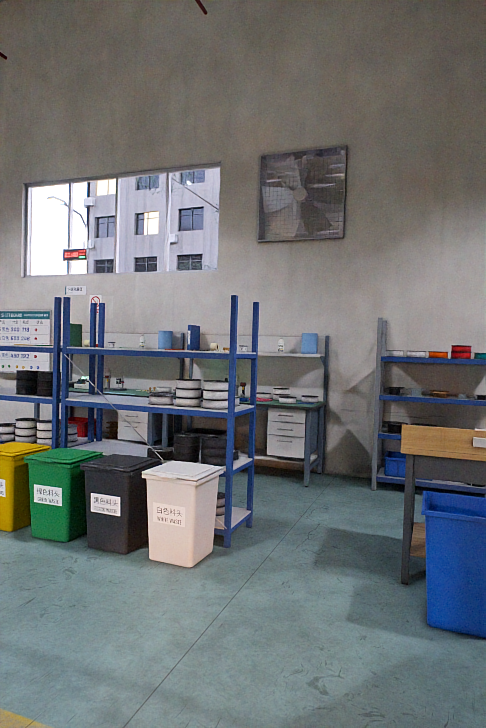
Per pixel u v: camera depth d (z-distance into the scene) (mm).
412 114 5586
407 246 5627
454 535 2570
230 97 6338
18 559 3322
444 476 3057
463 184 5416
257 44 6202
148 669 2225
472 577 2554
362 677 2216
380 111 5705
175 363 6645
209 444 3693
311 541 3802
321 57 5929
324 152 6003
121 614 2677
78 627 2540
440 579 2609
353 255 5836
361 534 3983
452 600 2596
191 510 3241
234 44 6307
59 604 2760
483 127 5339
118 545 3461
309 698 2070
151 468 3449
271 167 6373
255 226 6249
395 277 5677
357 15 5776
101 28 6991
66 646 2376
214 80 6410
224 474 3621
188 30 6526
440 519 2588
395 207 5665
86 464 3507
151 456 3868
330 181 6115
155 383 6755
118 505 3439
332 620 2683
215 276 6449
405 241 5633
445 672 2269
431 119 5518
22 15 7471
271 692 2100
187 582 3069
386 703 2055
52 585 2976
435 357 5132
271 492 5098
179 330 6643
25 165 7497
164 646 2401
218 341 6423
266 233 6410
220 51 6375
